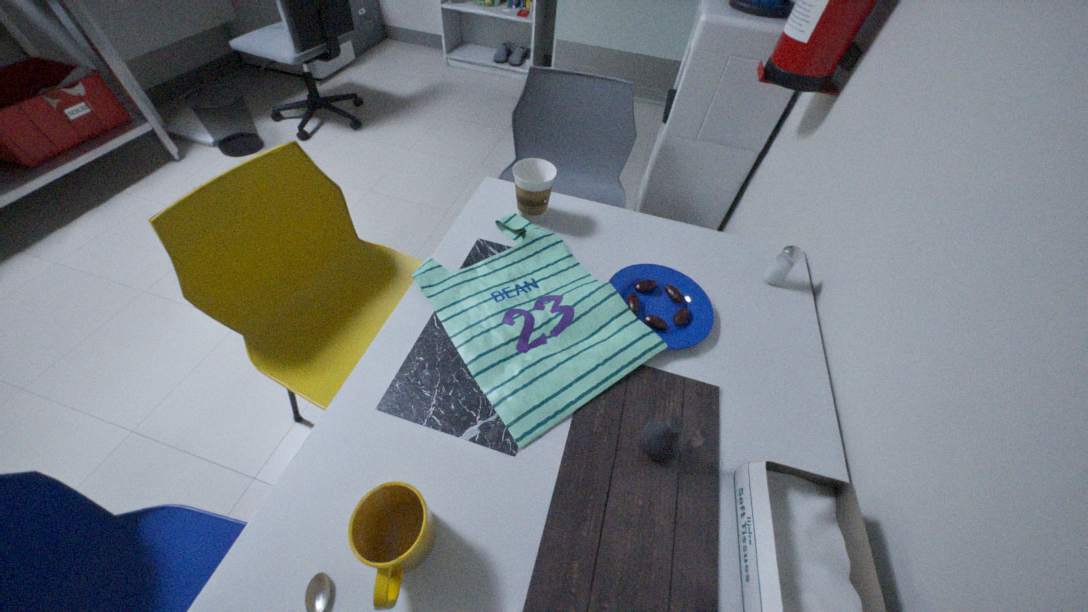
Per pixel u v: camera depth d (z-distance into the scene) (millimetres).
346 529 485
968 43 579
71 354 1391
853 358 636
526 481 533
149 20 2182
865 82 829
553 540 489
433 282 740
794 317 744
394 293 1075
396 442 555
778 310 753
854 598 441
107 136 1859
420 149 2350
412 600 446
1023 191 440
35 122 1645
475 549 480
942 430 457
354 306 1047
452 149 2371
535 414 582
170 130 2244
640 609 451
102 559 652
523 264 781
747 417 611
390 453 545
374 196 2046
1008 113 484
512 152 2390
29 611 591
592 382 616
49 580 607
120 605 638
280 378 879
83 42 1948
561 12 2664
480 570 467
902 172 642
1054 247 394
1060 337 369
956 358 464
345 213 1065
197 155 2177
